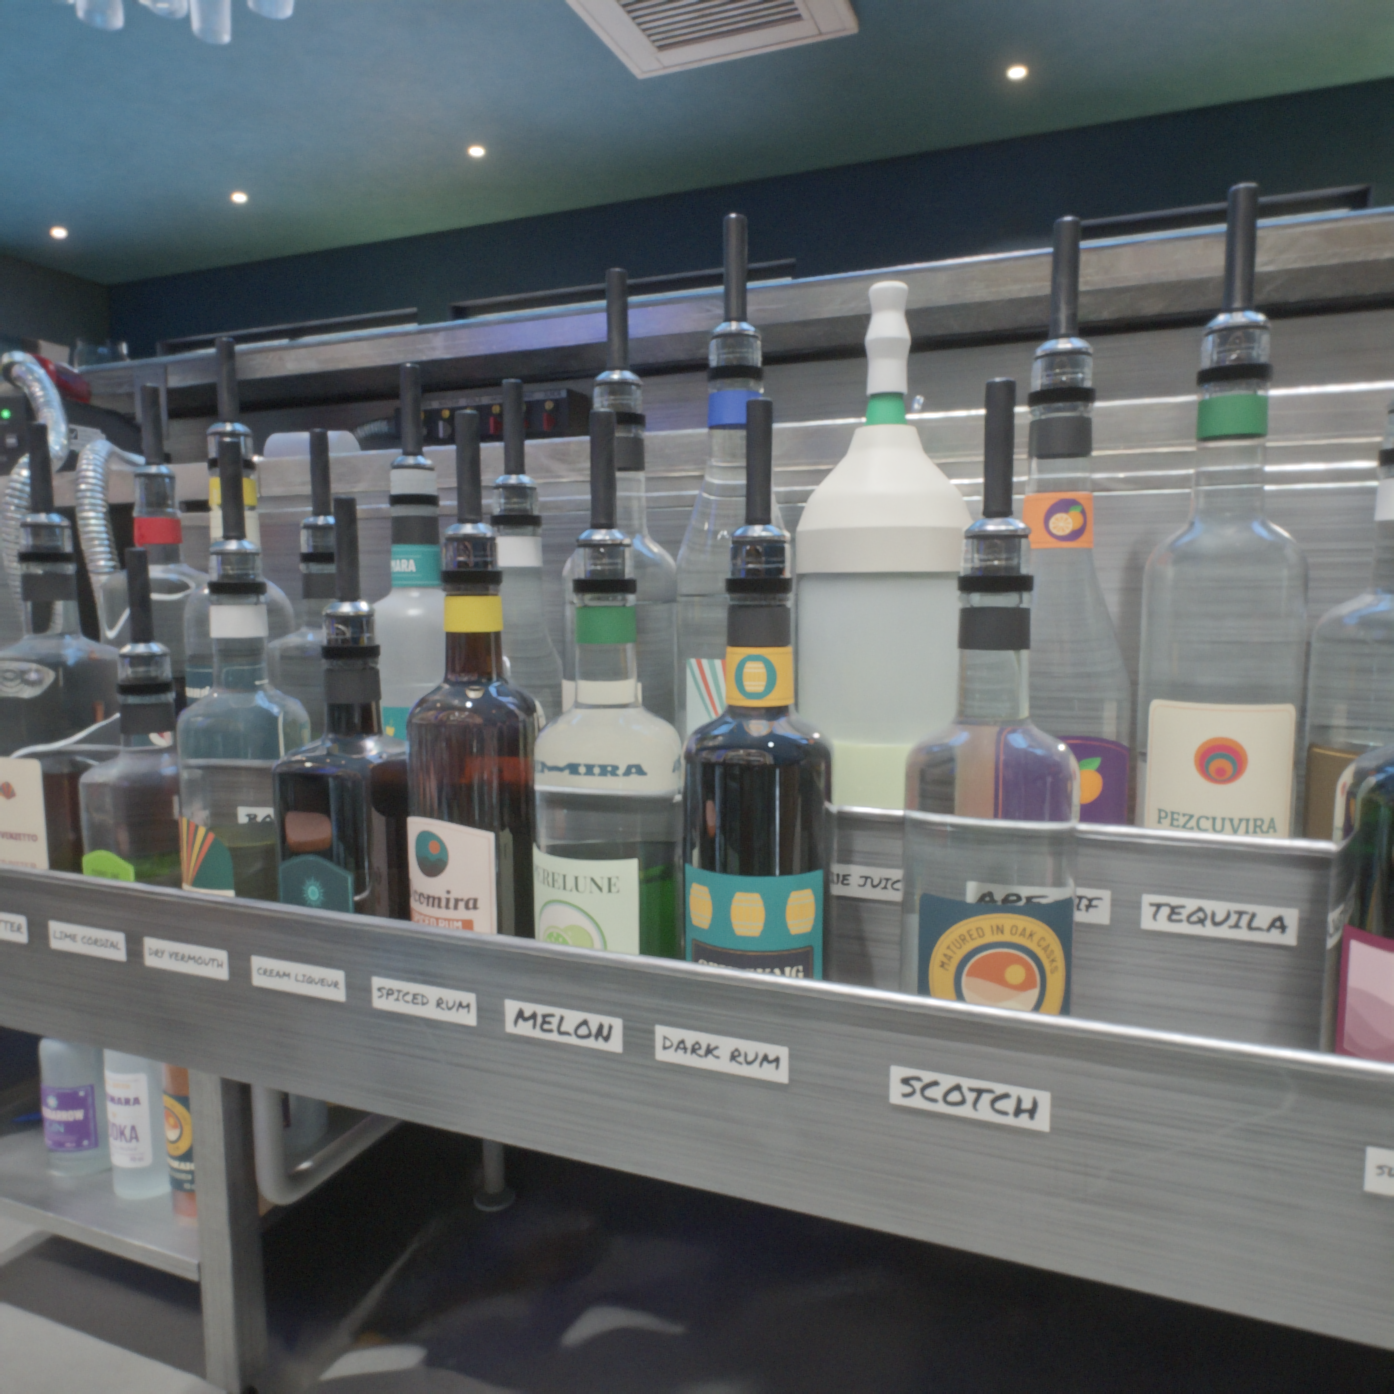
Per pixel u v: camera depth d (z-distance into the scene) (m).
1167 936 0.465
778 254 4.906
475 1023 0.497
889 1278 1.177
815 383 1.183
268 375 1.290
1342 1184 0.361
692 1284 1.169
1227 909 0.454
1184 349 1.038
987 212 4.535
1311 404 0.545
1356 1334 0.365
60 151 4.551
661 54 3.672
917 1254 1.219
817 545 0.520
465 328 1.177
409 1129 1.507
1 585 0.952
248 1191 0.969
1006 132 4.413
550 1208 1.313
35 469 0.639
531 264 5.406
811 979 0.464
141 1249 0.996
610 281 0.580
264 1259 1.217
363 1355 1.064
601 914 0.481
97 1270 1.199
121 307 6.530
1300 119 4.064
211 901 0.553
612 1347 1.073
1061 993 0.423
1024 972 0.414
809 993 0.428
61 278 6.272
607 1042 0.469
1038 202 4.453
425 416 1.318
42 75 3.877
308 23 3.530
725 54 3.684
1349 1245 0.363
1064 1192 0.399
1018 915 0.411
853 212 4.753
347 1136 1.063
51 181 4.885
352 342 1.239
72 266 6.173
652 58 3.707
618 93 4.044
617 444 0.580
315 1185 1.009
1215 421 0.469
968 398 1.122
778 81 3.955
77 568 0.985
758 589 0.459
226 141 4.459
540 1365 1.049
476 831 0.511
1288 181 4.101
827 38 3.571
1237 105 4.139
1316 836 0.466
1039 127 4.366
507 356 1.182
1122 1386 1.017
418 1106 0.516
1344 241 0.852
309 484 0.802
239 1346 0.966
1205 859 0.456
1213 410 0.469
